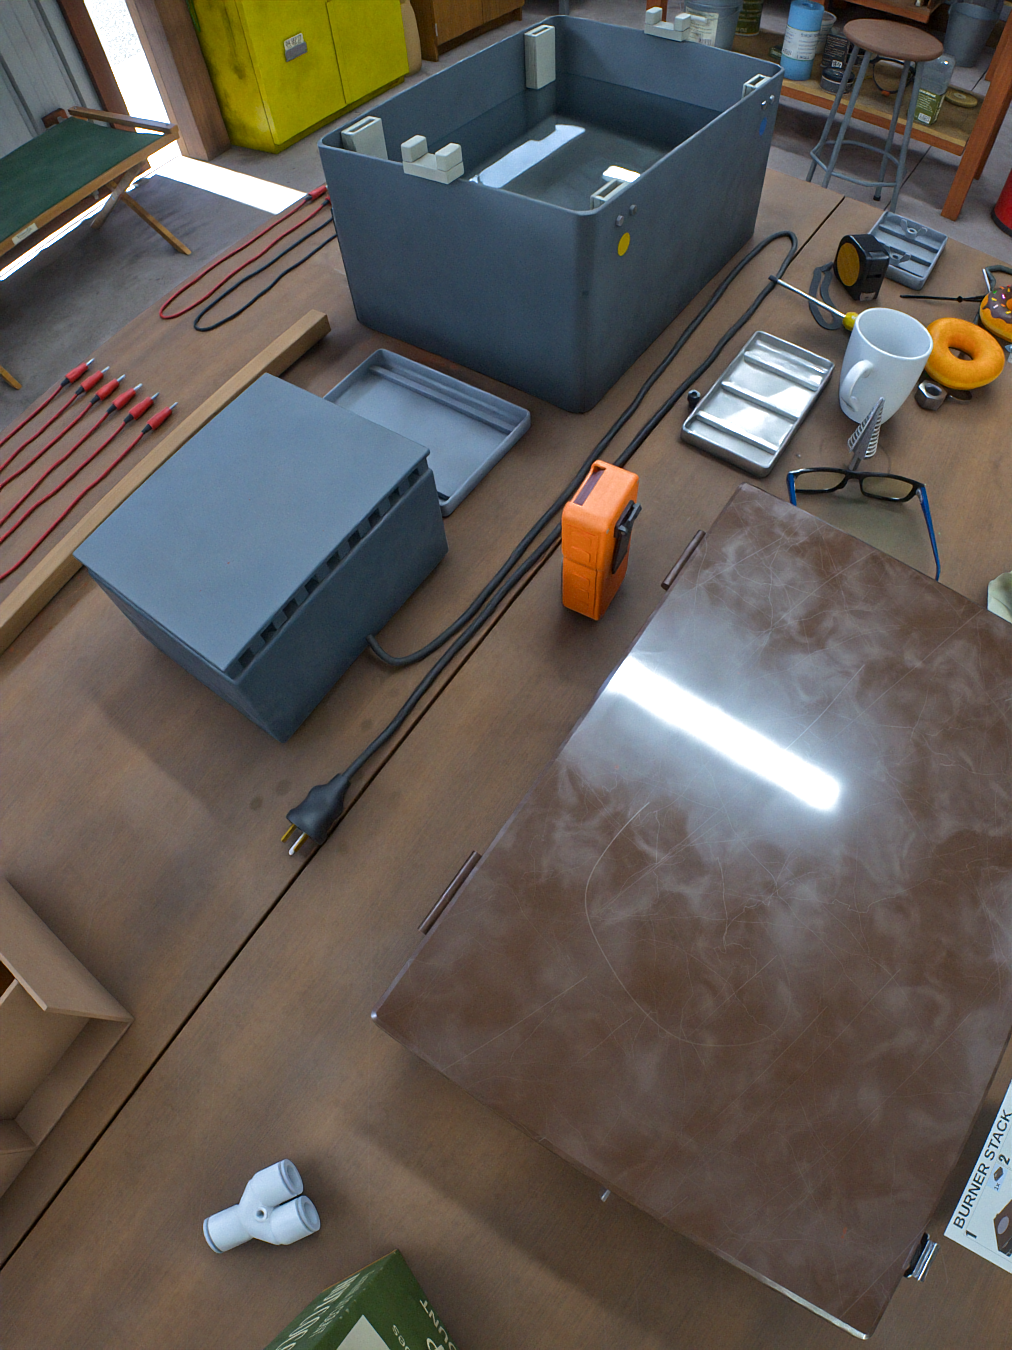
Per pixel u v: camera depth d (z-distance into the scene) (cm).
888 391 69.7
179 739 61.4
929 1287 40.7
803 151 266.9
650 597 66.3
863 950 39.4
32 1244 43.0
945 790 43.4
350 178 66.3
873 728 45.5
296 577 51.4
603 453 74.3
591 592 61.1
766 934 40.1
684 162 64.3
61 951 51.4
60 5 211.8
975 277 89.3
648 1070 37.1
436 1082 48.9
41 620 67.6
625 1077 37.0
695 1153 35.0
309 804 55.7
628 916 40.9
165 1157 46.3
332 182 68.0
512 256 63.9
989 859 41.3
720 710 46.4
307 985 52.1
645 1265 42.8
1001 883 40.6
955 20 306.4
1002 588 63.7
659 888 41.6
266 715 55.4
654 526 69.9
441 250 68.0
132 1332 40.6
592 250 59.7
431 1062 37.7
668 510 70.7
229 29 232.9
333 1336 28.7
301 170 268.3
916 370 67.3
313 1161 46.4
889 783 43.8
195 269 238.0
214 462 56.9
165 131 209.7
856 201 97.9
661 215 66.4
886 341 72.5
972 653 47.7
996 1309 39.6
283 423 58.5
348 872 55.9
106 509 70.0
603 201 58.2
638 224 63.5
